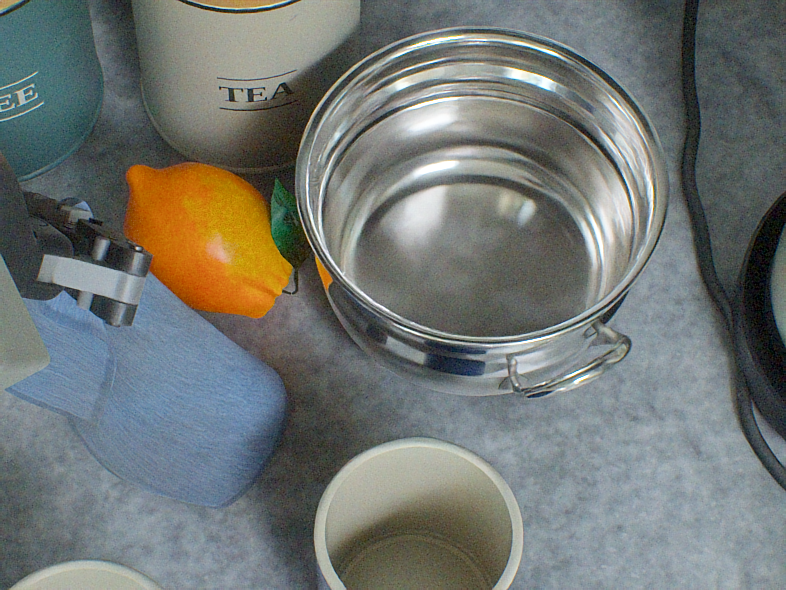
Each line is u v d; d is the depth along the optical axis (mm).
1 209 652
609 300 916
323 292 1025
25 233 669
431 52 983
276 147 1037
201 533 966
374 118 996
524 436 992
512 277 1020
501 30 981
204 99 1004
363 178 1026
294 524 969
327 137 968
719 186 1057
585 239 1027
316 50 985
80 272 699
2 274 594
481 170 1044
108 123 1068
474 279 1019
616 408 999
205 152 1045
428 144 1037
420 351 941
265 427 941
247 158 1042
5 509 970
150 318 853
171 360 875
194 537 965
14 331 583
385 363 968
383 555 955
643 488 980
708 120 1075
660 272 1033
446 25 1100
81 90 1031
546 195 1039
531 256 1025
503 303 1013
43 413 993
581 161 1021
